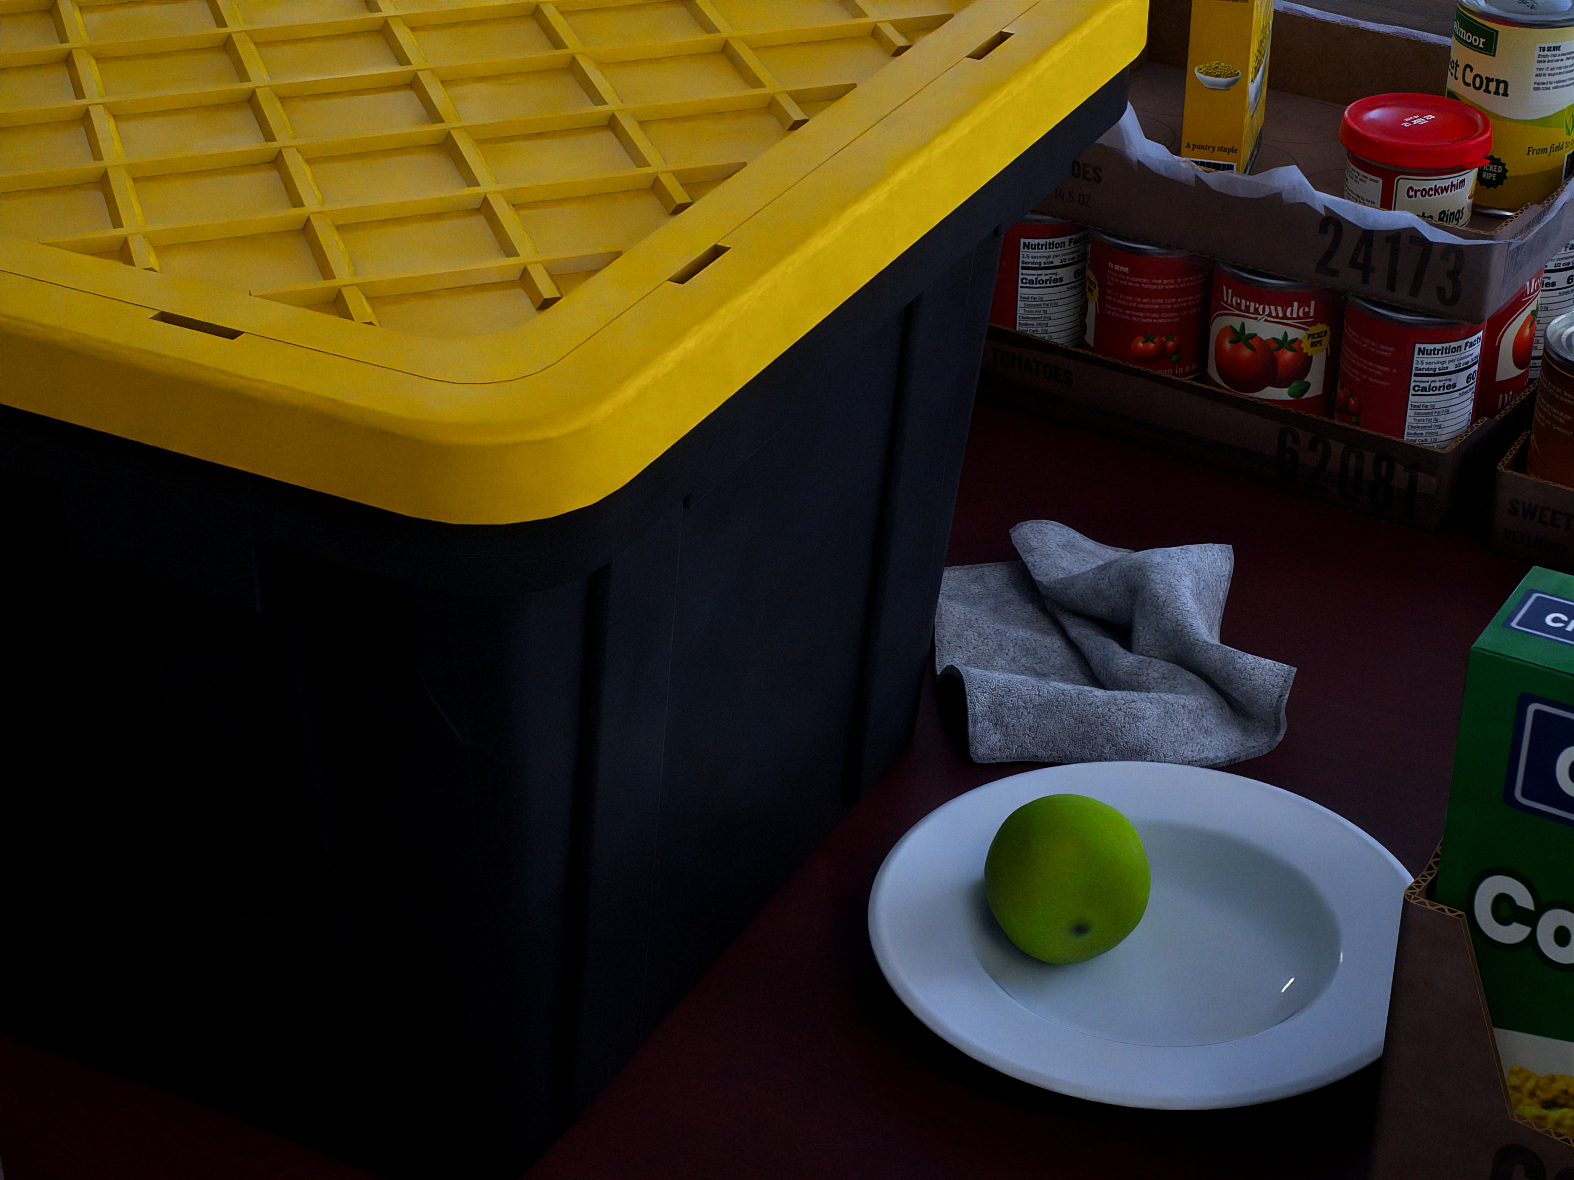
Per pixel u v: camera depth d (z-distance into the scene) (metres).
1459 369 1.520
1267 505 1.571
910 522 1.246
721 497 1.068
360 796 1.001
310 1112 1.108
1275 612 1.477
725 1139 1.140
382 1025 1.067
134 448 0.923
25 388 0.926
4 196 1.018
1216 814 1.276
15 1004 1.165
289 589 0.943
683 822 1.140
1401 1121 0.979
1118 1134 1.144
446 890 1.011
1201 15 1.563
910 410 1.201
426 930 1.025
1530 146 1.576
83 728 1.055
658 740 1.075
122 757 1.053
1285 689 1.354
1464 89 1.580
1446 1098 0.965
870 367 1.160
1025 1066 1.127
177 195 1.020
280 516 0.906
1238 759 1.361
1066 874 1.180
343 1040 1.073
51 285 0.938
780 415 0.991
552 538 0.884
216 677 0.994
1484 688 0.906
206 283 0.959
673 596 1.044
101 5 1.182
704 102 1.086
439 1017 1.050
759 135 1.068
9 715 1.072
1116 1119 1.151
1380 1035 1.144
